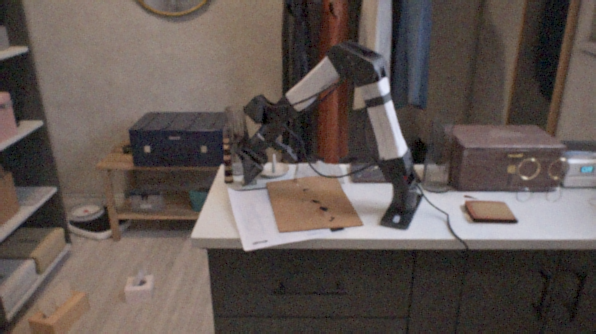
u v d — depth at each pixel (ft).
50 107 9.747
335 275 3.957
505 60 7.791
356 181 4.674
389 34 7.527
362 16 7.513
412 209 4.045
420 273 3.934
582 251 3.827
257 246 3.656
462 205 4.242
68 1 8.957
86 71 9.453
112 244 9.170
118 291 7.831
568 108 5.899
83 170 10.262
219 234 3.811
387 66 7.689
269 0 8.885
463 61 9.231
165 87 9.544
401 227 3.851
